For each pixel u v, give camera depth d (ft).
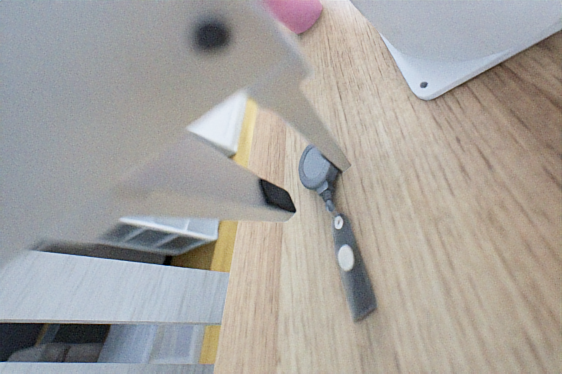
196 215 0.256
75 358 3.364
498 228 0.308
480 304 0.282
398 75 0.561
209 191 0.259
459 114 0.421
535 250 0.278
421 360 0.287
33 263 0.601
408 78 0.514
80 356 3.403
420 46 0.468
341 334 0.353
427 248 0.344
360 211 0.438
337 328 0.360
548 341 0.240
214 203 0.263
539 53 0.392
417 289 0.326
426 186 0.390
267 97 0.194
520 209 0.305
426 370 0.280
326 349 0.354
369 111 0.557
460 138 0.398
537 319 0.251
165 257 4.528
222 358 0.451
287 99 0.230
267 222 0.569
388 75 0.582
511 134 0.355
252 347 0.426
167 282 0.730
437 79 0.467
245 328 0.455
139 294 0.680
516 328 0.256
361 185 0.465
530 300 0.261
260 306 0.460
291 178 0.599
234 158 5.323
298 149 0.643
